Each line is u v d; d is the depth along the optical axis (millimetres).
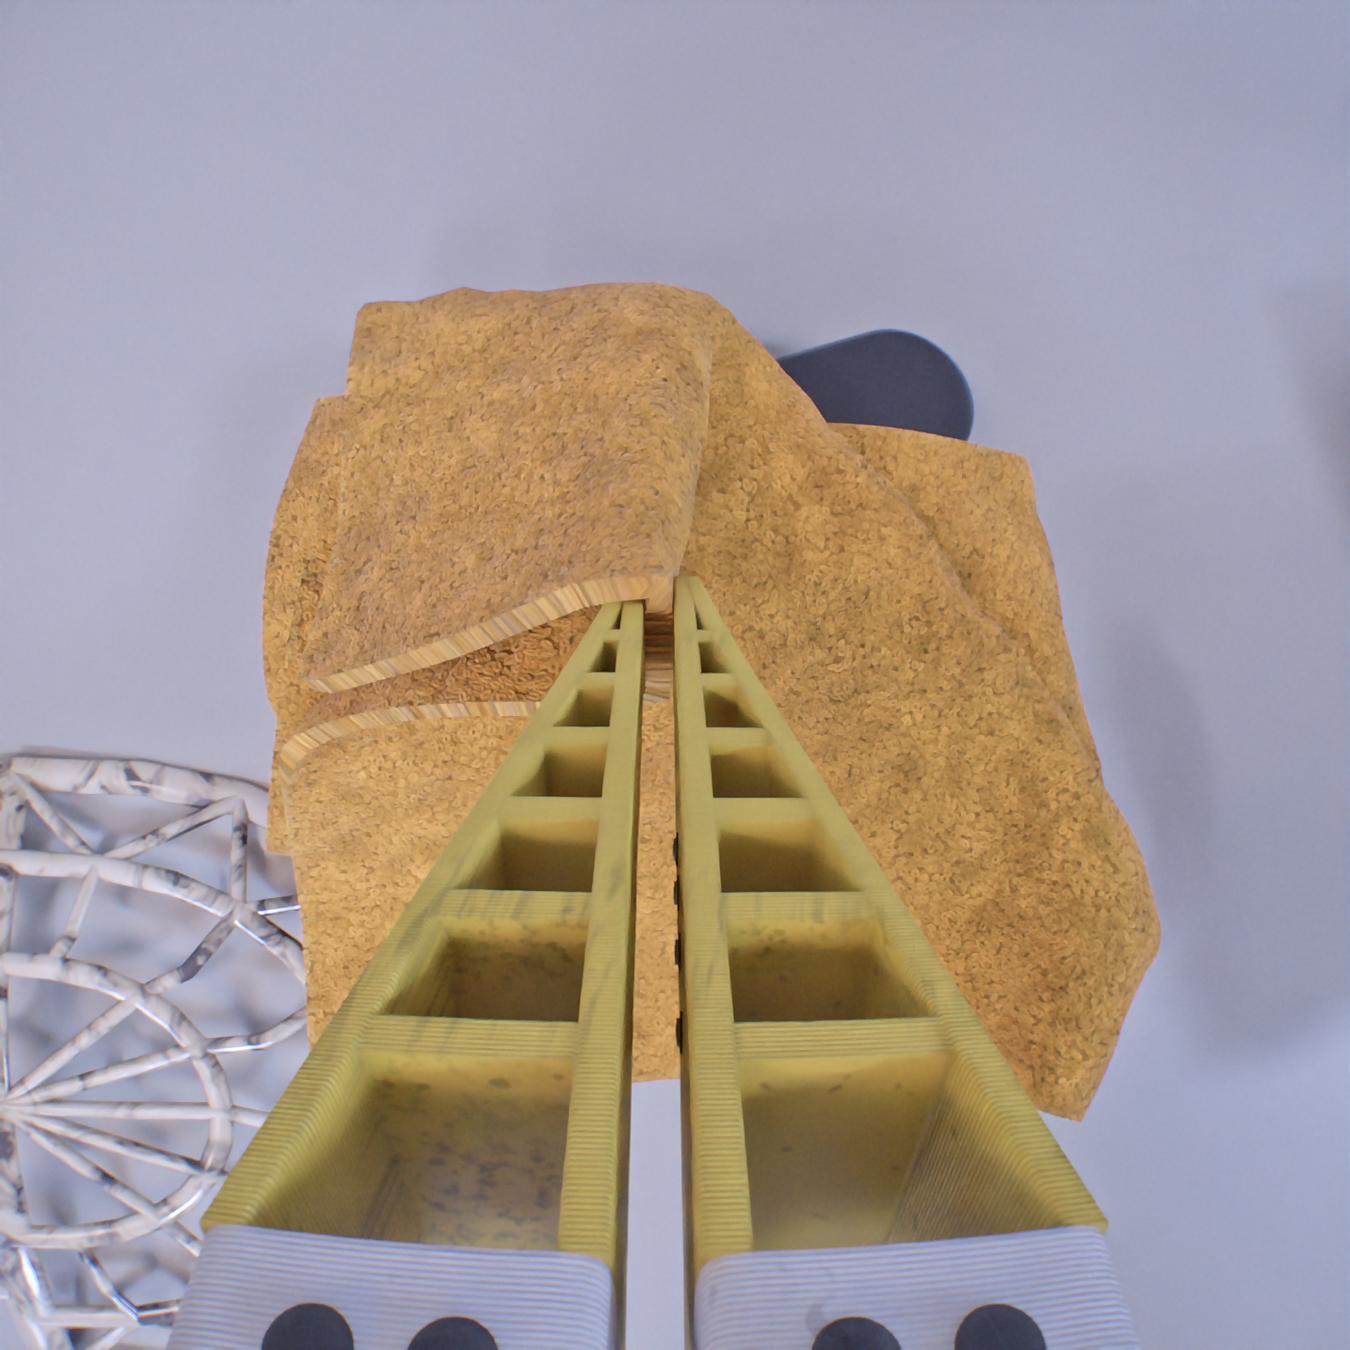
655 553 127
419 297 233
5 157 234
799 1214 62
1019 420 238
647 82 249
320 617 160
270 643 187
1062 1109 168
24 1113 172
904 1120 57
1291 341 251
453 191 239
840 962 68
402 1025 54
